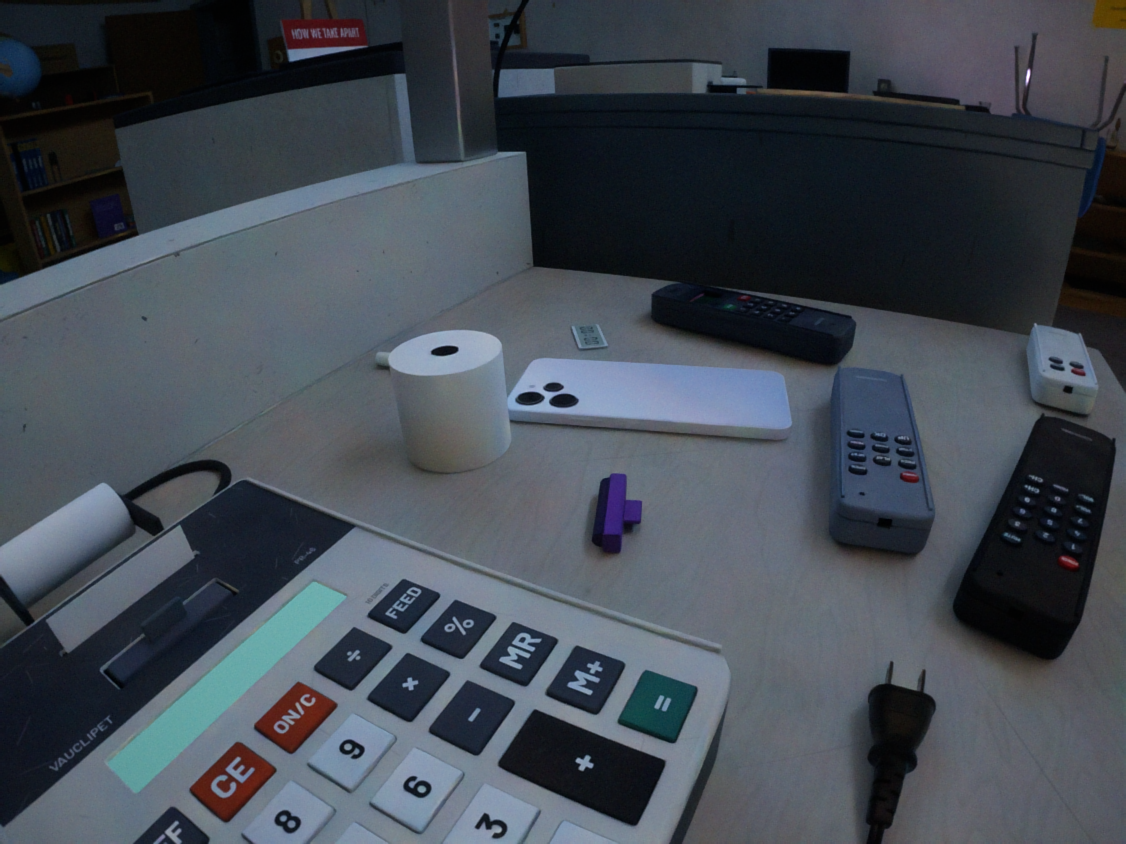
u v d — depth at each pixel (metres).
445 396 0.309
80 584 0.255
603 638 0.177
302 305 0.410
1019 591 0.204
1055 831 0.144
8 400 0.249
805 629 0.227
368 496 0.315
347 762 0.141
